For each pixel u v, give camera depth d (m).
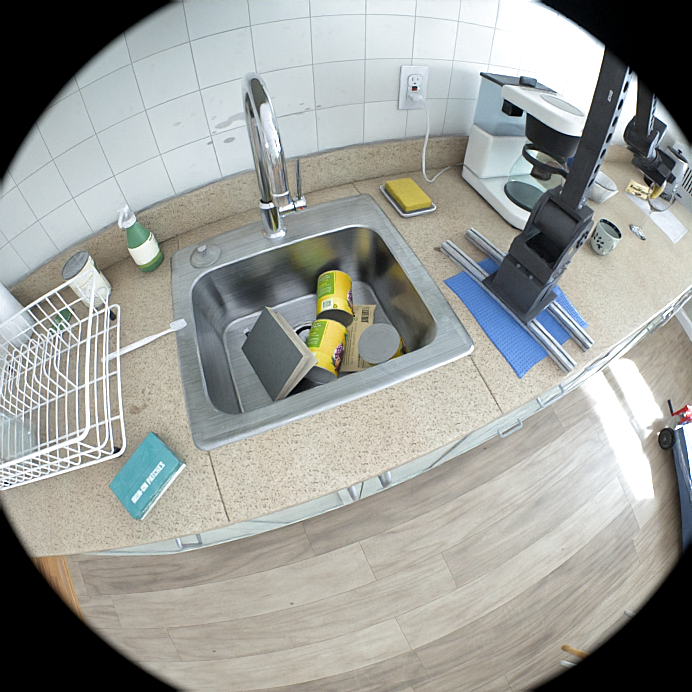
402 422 0.474
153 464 0.408
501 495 1.231
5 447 0.407
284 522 1.031
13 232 0.431
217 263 0.622
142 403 0.480
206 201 0.637
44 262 0.546
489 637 0.912
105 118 0.392
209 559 1.089
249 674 0.825
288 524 1.084
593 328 0.556
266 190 0.563
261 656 0.881
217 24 0.346
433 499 1.238
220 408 0.523
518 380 0.504
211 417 0.471
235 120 0.535
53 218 0.481
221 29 0.358
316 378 0.661
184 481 0.423
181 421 0.468
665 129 0.384
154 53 0.340
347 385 0.499
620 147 0.903
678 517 1.042
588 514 1.148
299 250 0.670
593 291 0.603
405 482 1.275
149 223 0.610
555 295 0.559
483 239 0.634
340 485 0.430
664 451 1.249
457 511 1.209
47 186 0.419
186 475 0.428
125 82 0.357
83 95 0.327
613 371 1.504
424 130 0.712
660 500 1.117
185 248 0.646
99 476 0.412
